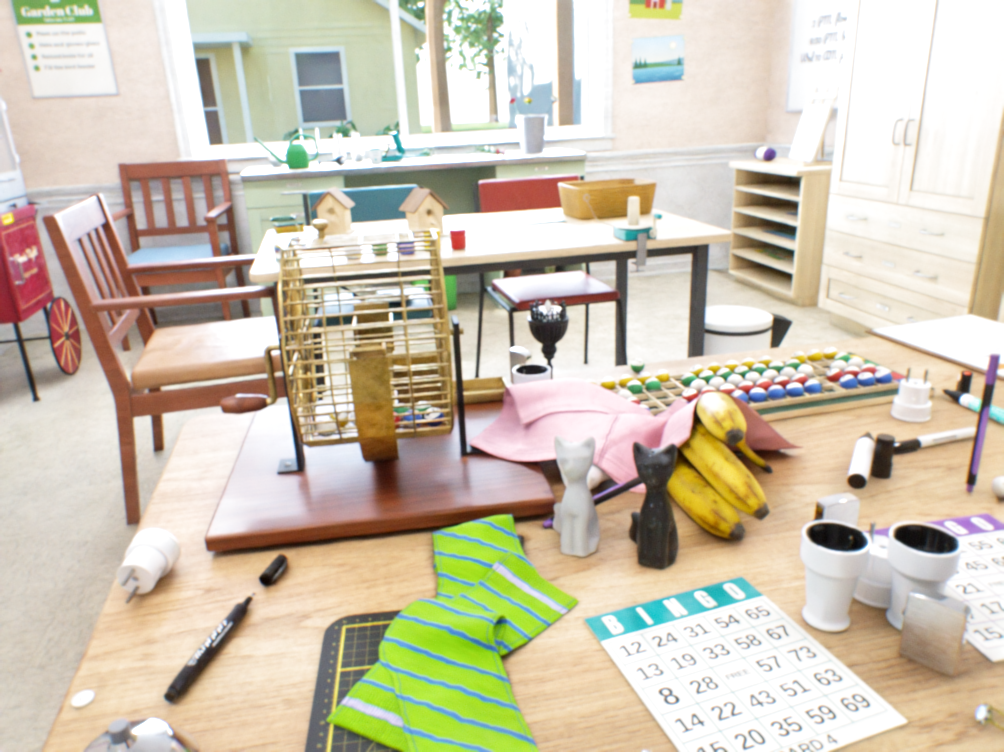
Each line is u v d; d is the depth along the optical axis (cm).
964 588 62.0
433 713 51.1
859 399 97.9
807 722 49.7
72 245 204.5
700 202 493.0
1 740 147.5
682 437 75.5
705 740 48.7
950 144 284.9
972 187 277.4
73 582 197.0
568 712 51.7
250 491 79.1
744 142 486.1
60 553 210.6
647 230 218.0
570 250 215.1
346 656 57.6
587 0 450.8
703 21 455.6
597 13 445.4
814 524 58.5
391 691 53.4
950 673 52.9
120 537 217.2
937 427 91.5
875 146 323.9
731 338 241.8
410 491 77.5
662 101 466.4
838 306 359.5
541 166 405.8
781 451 87.4
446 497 76.0
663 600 62.4
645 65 456.9
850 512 66.1
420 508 74.1
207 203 421.0
